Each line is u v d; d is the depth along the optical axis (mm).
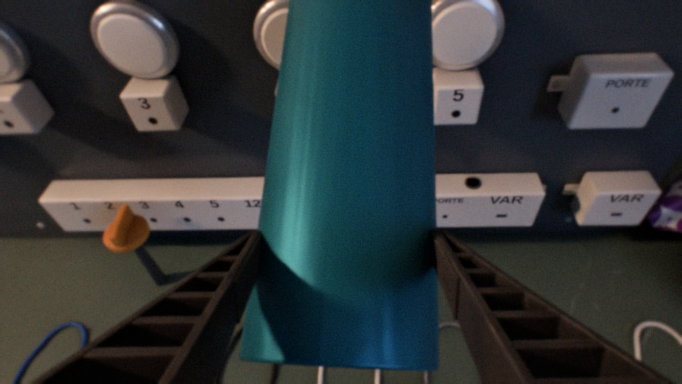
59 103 364
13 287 464
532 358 87
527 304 109
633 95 312
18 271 479
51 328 429
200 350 92
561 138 381
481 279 122
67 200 414
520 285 113
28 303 450
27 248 501
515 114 363
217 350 104
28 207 468
